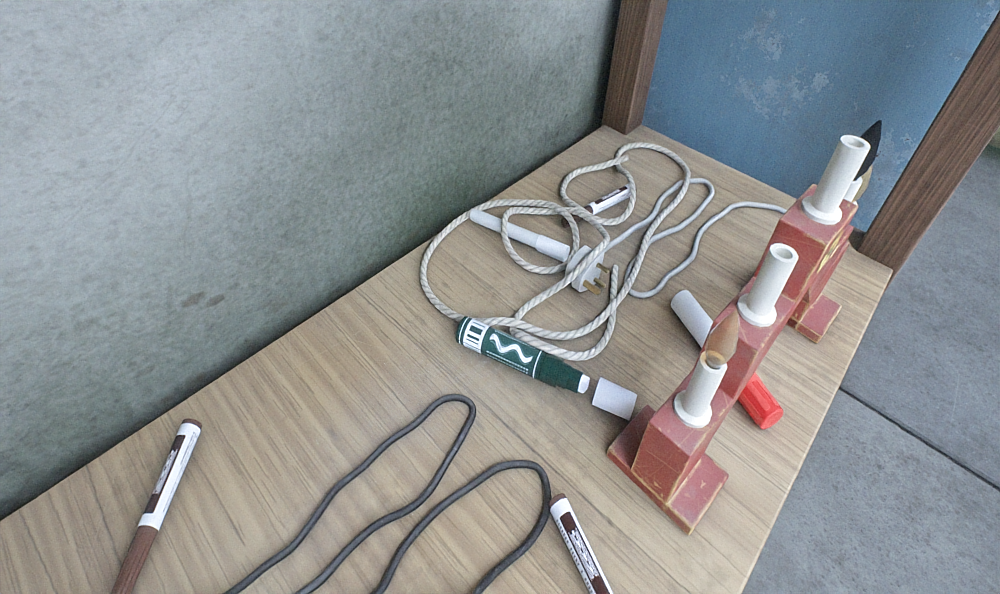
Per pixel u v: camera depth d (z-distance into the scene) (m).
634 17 0.698
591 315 0.536
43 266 0.352
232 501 0.392
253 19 0.383
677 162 0.741
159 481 0.385
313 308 0.559
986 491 0.629
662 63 0.834
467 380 0.475
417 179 0.593
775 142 0.760
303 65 0.428
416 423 0.437
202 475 0.405
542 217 0.645
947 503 0.617
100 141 0.345
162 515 0.375
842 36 0.646
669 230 0.628
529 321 0.527
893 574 0.560
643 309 0.545
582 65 0.747
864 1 0.616
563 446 0.433
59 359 0.387
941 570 0.565
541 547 0.378
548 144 0.773
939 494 0.624
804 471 0.638
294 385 0.464
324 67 0.443
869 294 0.573
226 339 0.491
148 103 0.356
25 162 0.320
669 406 0.374
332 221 0.526
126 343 0.420
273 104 0.424
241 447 0.422
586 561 0.358
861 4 0.619
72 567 0.357
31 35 0.297
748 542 0.386
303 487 0.401
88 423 0.426
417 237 0.639
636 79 0.738
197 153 0.396
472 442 0.433
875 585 0.552
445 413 0.451
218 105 0.392
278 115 0.431
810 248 0.354
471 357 0.493
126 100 0.346
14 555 0.361
